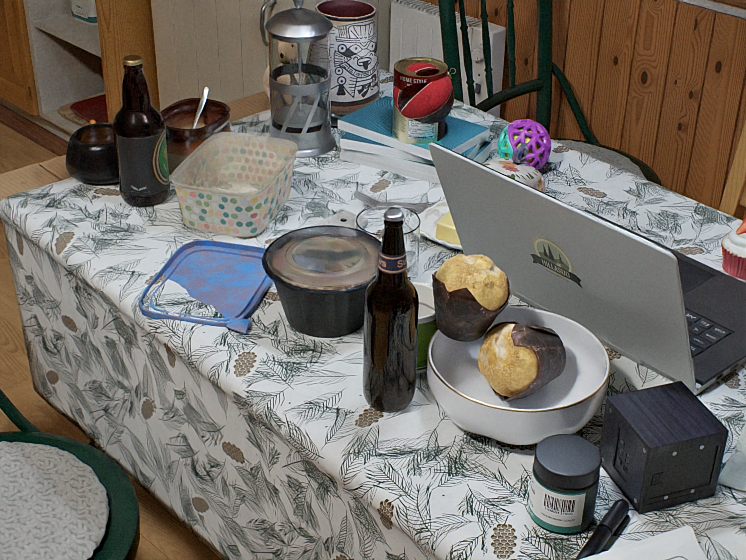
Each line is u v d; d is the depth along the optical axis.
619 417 1.182
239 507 1.462
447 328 1.306
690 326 1.445
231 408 1.387
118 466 1.673
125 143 1.662
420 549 1.177
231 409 1.388
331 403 1.320
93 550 1.516
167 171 1.716
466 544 1.131
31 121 3.698
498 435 1.229
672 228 1.685
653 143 2.587
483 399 1.323
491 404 1.315
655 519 1.171
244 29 2.879
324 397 1.329
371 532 1.239
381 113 1.874
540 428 1.217
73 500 1.579
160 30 3.144
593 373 1.326
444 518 1.161
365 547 1.260
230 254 1.602
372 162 1.837
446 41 2.275
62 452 1.673
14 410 1.741
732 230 1.675
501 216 1.389
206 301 1.500
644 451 1.145
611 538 1.147
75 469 1.635
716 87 2.424
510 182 1.316
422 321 1.333
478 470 1.229
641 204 1.745
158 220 1.684
